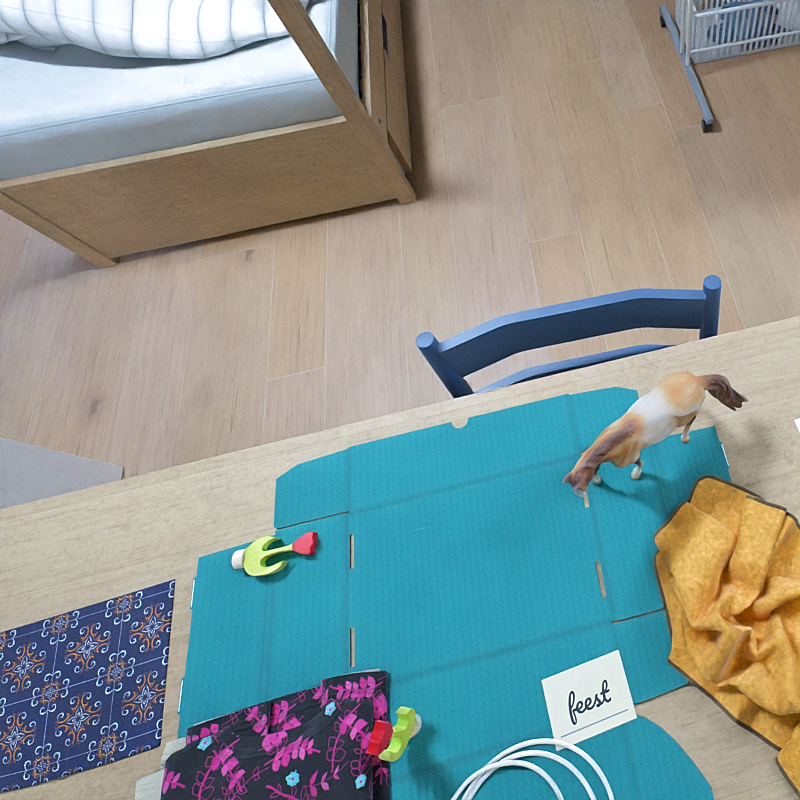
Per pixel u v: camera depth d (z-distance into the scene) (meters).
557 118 1.990
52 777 0.568
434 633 0.614
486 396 0.736
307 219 1.824
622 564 0.639
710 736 0.569
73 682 0.605
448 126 1.989
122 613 0.634
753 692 0.553
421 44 2.190
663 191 1.831
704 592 0.594
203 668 0.606
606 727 0.571
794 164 1.867
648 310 0.774
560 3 2.277
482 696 0.587
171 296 1.709
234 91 1.423
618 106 2.008
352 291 1.698
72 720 0.590
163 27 1.406
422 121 2.004
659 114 1.985
